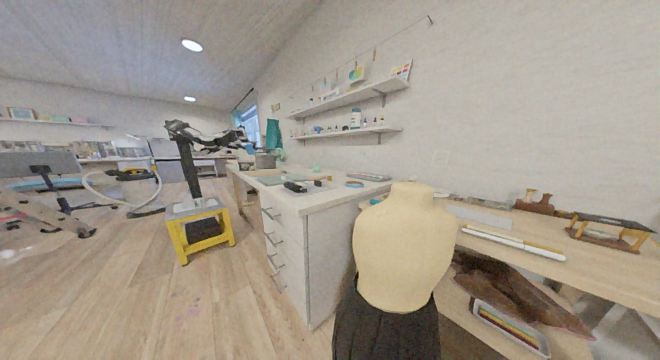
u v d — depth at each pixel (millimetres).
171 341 605
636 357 442
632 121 390
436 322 290
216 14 1207
